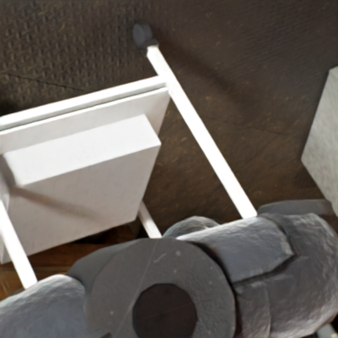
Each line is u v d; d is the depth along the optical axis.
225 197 3.596
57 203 2.258
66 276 0.106
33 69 2.299
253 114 3.098
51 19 2.167
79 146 2.197
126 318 0.099
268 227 0.111
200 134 2.174
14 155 2.143
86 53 2.348
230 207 3.710
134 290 0.100
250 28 2.624
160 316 0.100
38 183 2.129
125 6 2.260
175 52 2.543
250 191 3.667
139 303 0.099
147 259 0.101
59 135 2.192
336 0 2.721
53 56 2.293
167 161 3.089
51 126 2.142
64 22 2.200
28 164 2.136
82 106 2.166
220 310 0.103
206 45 2.589
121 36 2.358
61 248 3.048
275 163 3.546
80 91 2.482
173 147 3.023
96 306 0.098
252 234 0.109
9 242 1.901
